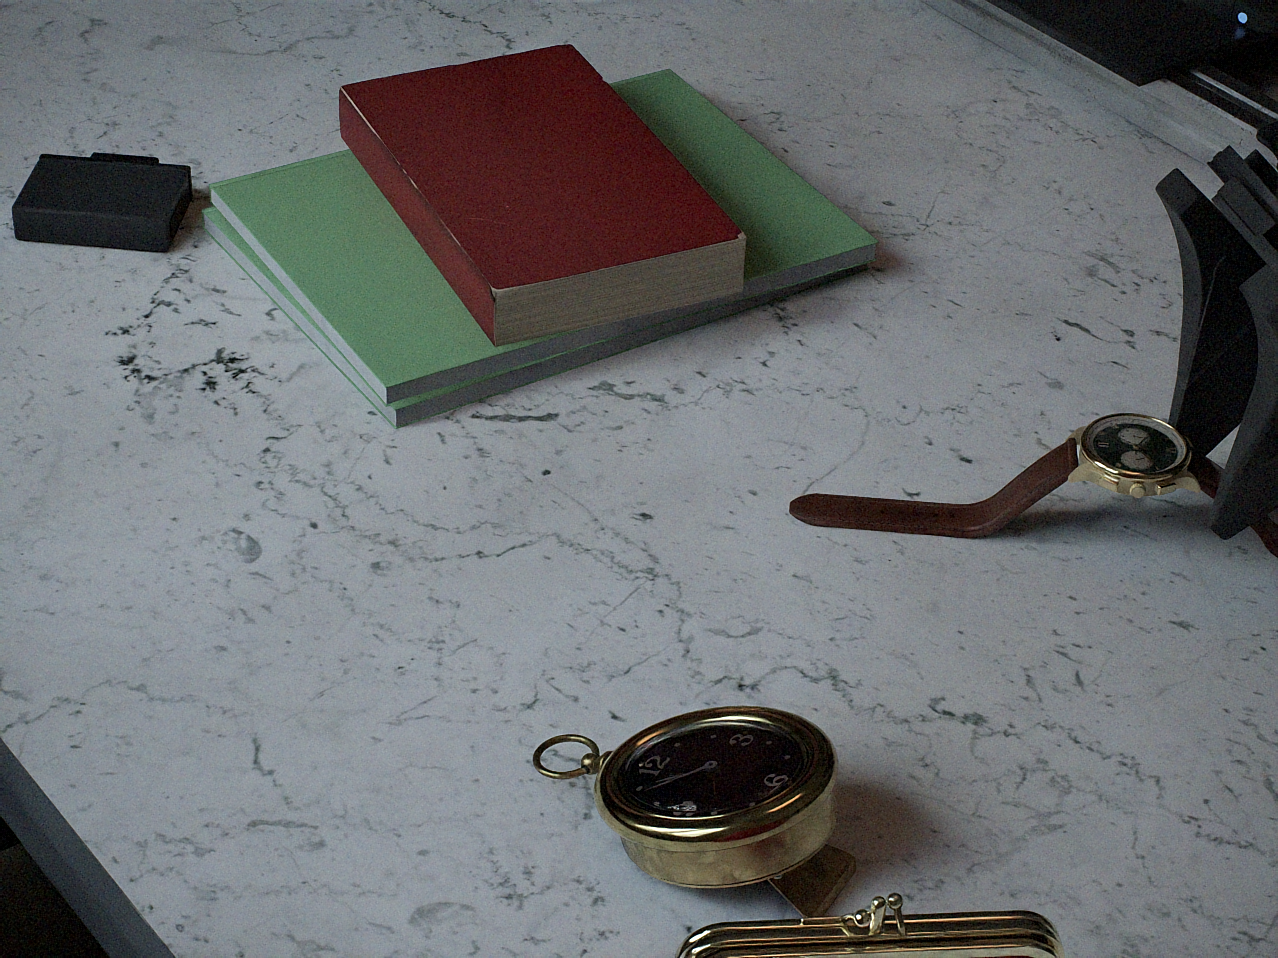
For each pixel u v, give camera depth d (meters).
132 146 1.176
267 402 1.022
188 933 0.799
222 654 0.903
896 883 0.826
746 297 1.076
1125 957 0.804
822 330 1.076
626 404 1.029
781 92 1.236
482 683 0.895
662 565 0.950
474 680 0.896
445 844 0.833
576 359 1.047
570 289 1.025
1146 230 1.147
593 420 1.020
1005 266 1.120
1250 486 0.932
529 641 0.913
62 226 1.101
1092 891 0.826
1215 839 0.847
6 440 0.997
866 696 0.896
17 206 1.099
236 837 0.833
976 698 0.897
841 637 0.921
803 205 1.119
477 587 0.936
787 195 1.125
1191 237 0.906
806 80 1.247
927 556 0.959
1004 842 0.842
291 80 1.230
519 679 0.897
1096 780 0.867
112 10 1.280
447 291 1.056
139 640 0.907
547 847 0.834
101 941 0.888
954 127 1.215
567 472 0.992
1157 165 1.193
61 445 0.995
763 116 1.217
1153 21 1.228
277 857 0.826
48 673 0.892
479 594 0.933
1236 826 0.852
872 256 1.102
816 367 1.054
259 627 0.915
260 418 1.014
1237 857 0.840
